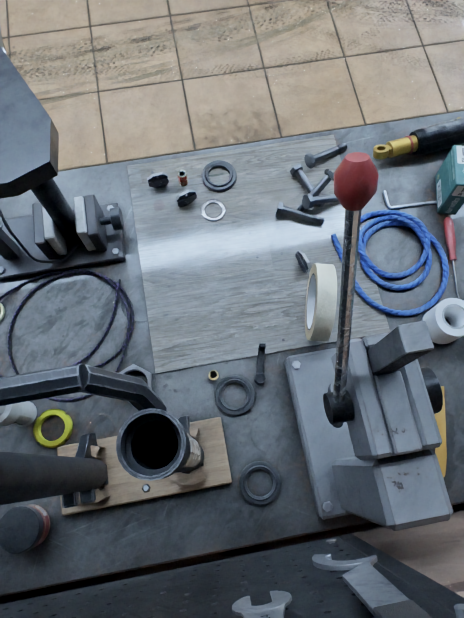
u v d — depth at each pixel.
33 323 0.734
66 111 1.925
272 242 0.775
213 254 0.768
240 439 0.687
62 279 0.756
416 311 0.736
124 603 0.435
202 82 1.973
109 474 0.660
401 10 2.095
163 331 0.730
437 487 0.453
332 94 1.961
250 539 0.649
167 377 0.712
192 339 0.727
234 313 0.740
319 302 0.634
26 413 0.664
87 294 0.749
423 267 0.767
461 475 0.675
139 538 0.648
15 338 0.727
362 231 0.773
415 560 0.472
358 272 0.762
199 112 1.930
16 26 2.050
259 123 1.917
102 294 0.749
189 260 0.765
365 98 1.957
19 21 2.058
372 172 0.323
